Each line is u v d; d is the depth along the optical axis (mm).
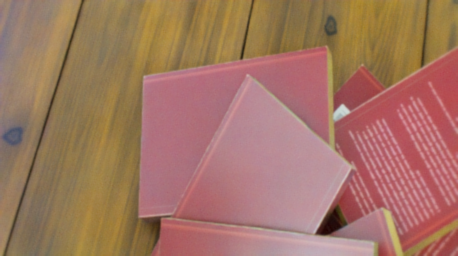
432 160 613
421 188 606
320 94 617
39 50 744
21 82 730
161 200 647
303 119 617
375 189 609
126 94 720
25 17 760
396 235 575
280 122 591
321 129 609
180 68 730
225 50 736
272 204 587
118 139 702
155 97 674
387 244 561
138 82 725
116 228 666
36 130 708
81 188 683
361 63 725
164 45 741
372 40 735
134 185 682
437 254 607
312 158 578
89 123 709
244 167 599
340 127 632
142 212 651
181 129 656
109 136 703
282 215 583
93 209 674
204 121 650
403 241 592
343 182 568
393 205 603
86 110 715
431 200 601
